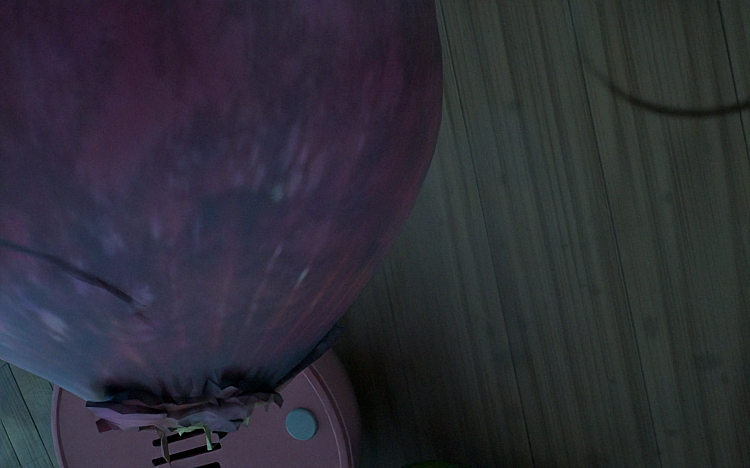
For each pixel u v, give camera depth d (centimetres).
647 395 17.3
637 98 16.8
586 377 17.9
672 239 16.8
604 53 17.0
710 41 16.0
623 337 17.4
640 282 17.2
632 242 17.1
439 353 19.5
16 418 160.2
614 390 17.7
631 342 17.4
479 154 18.5
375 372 20.4
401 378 20.1
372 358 20.4
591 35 17.1
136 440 18.2
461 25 18.4
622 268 17.3
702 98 16.2
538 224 18.0
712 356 16.7
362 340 20.5
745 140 15.9
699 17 16.1
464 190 18.8
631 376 17.5
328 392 16.4
